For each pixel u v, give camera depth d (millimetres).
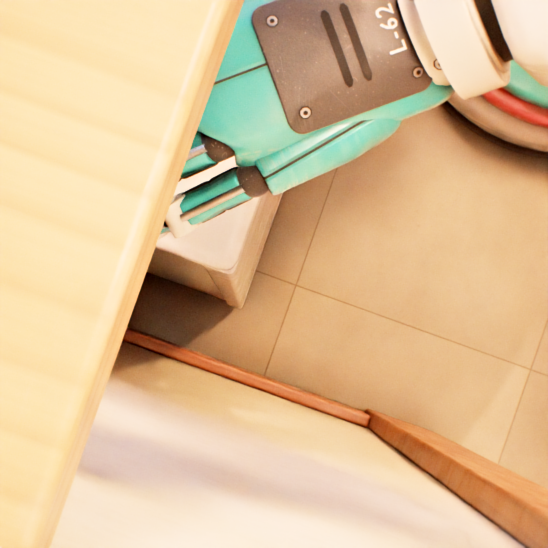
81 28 241
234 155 373
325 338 1739
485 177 1751
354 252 1744
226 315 1738
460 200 1749
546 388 1741
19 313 239
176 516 385
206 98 264
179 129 242
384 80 364
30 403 238
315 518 503
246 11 366
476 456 1287
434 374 1739
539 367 1742
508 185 1751
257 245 1227
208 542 359
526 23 342
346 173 1748
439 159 1751
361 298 1742
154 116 241
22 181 240
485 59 357
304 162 372
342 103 366
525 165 1752
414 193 1748
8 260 239
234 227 761
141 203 240
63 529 303
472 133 1753
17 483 238
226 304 1739
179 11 241
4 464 238
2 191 240
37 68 241
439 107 1753
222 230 761
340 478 732
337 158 375
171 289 1739
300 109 364
